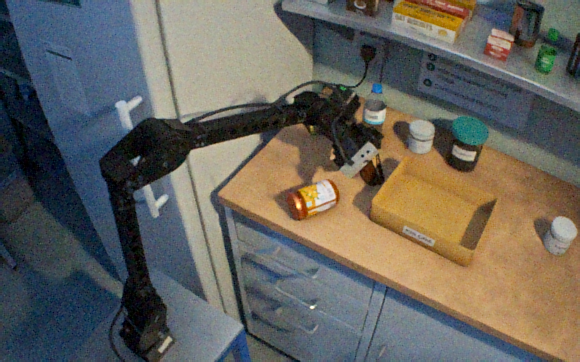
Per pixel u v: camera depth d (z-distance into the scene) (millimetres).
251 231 1260
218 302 1558
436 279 1013
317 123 997
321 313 1352
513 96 1155
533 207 1152
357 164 1026
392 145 1315
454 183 1150
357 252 1069
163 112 949
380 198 1147
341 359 1500
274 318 1571
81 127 1193
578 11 894
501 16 1021
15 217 2318
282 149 1306
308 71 1448
